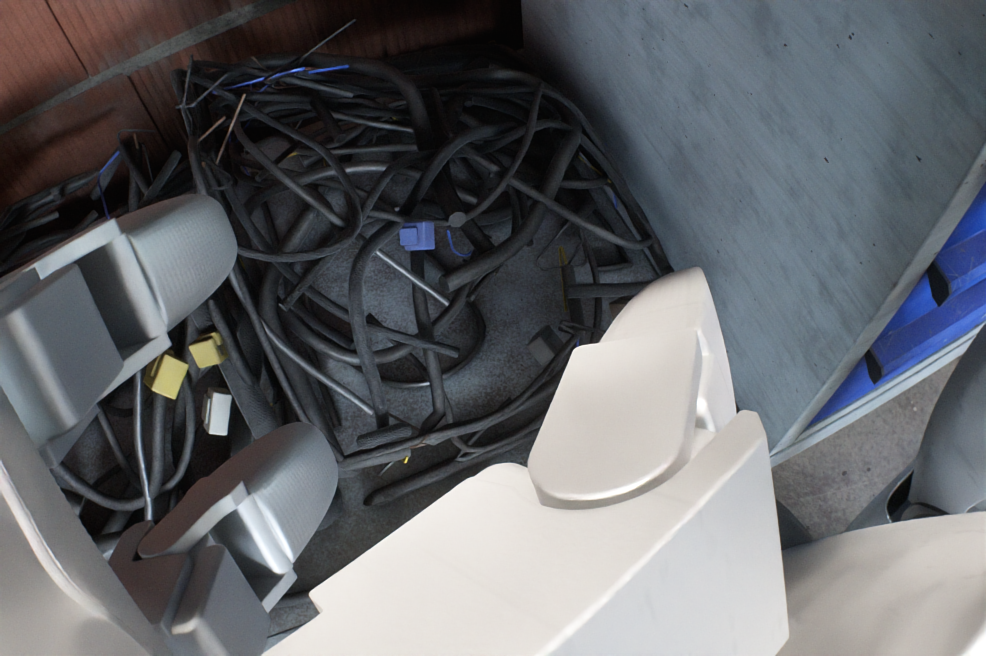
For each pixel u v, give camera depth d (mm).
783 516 759
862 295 462
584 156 787
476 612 51
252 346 636
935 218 362
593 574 51
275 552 150
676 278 98
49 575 55
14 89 785
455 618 51
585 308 811
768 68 462
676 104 614
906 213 386
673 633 54
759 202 551
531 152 901
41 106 830
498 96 823
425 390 782
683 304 87
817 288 516
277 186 687
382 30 992
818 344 544
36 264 110
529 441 737
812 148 454
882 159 388
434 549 60
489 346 799
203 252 141
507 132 725
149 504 588
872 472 795
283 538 150
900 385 745
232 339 525
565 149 709
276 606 677
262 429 553
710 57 527
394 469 745
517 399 651
